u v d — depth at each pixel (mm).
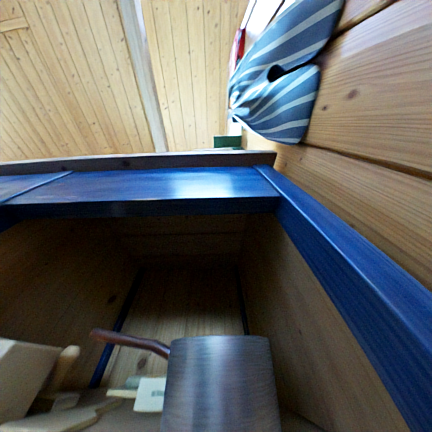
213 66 1136
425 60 95
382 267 91
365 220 155
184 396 108
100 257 410
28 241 238
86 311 349
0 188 245
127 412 186
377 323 77
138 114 1349
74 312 316
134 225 459
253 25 492
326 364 126
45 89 1171
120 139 1495
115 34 984
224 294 566
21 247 226
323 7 175
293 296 188
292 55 267
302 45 234
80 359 317
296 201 173
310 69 213
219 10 927
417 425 52
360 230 161
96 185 245
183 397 108
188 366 123
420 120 103
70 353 222
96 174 302
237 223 464
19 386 127
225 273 647
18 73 1076
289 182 227
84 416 141
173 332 459
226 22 968
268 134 381
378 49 127
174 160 318
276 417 107
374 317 79
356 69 152
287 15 249
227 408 98
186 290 582
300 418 150
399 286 79
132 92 1232
